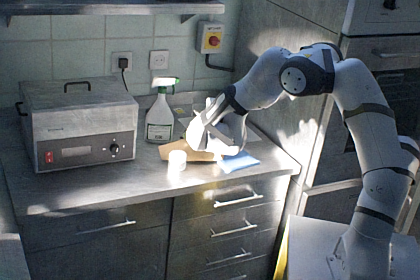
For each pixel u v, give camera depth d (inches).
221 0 83.11
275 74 51.93
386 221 50.52
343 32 64.05
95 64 78.60
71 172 66.23
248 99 54.56
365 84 47.22
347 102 47.91
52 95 64.64
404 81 85.68
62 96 64.74
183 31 82.73
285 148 78.62
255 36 82.18
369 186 47.01
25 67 73.90
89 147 65.57
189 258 75.88
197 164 71.80
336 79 47.95
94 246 66.30
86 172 66.65
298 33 72.16
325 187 78.23
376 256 52.02
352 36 64.55
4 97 74.66
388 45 67.32
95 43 76.94
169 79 71.31
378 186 46.29
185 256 75.26
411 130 85.67
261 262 84.51
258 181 74.48
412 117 85.14
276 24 76.62
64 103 63.02
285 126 77.88
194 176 68.92
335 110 68.83
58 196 61.32
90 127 64.33
